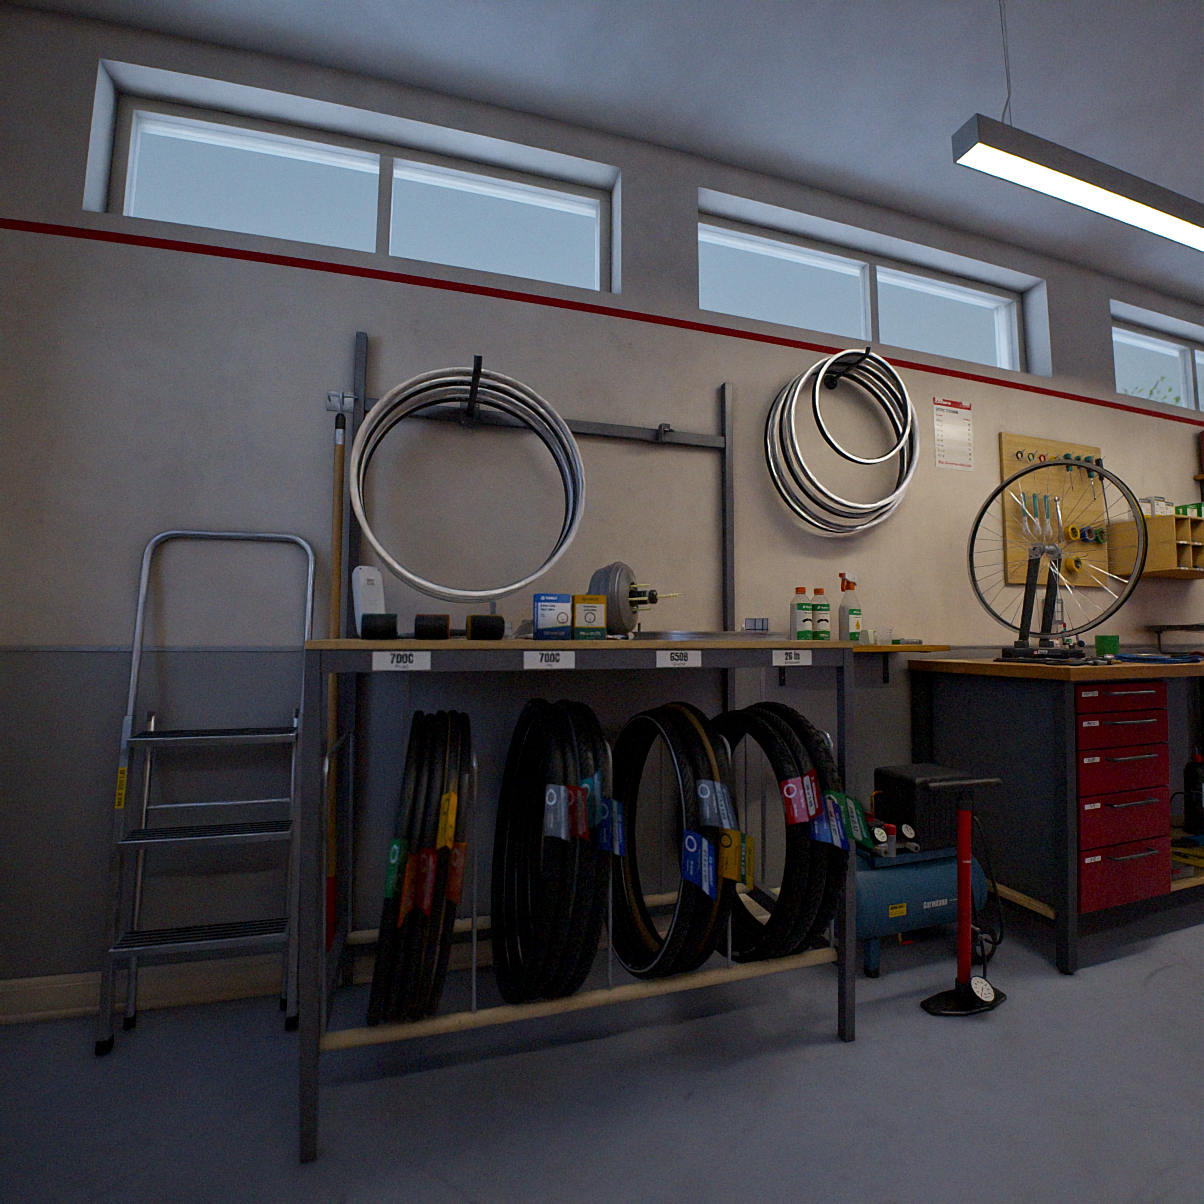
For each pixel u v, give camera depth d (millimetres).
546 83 1843
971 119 1415
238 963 1573
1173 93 1847
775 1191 1009
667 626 1998
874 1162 1064
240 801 1553
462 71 1796
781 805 2089
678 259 2080
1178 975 1634
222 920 1575
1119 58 1742
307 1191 998
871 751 2212
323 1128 1138
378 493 1751
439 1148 1099
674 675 1995
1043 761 1791
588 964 1173
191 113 1753
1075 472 2593
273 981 1592
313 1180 1021
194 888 1560
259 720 1628
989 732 1975
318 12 1607
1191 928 1903
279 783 1635
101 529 1540
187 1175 1017
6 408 1488
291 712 1653
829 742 1480
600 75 1821
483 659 1200
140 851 1464
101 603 1532
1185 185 2220
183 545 1596
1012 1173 1027
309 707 1101
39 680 1482
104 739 1518
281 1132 1124
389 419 1633
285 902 1538
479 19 1646
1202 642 2831
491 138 1907
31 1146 1055
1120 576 2671
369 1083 1264
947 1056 1344
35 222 1522
